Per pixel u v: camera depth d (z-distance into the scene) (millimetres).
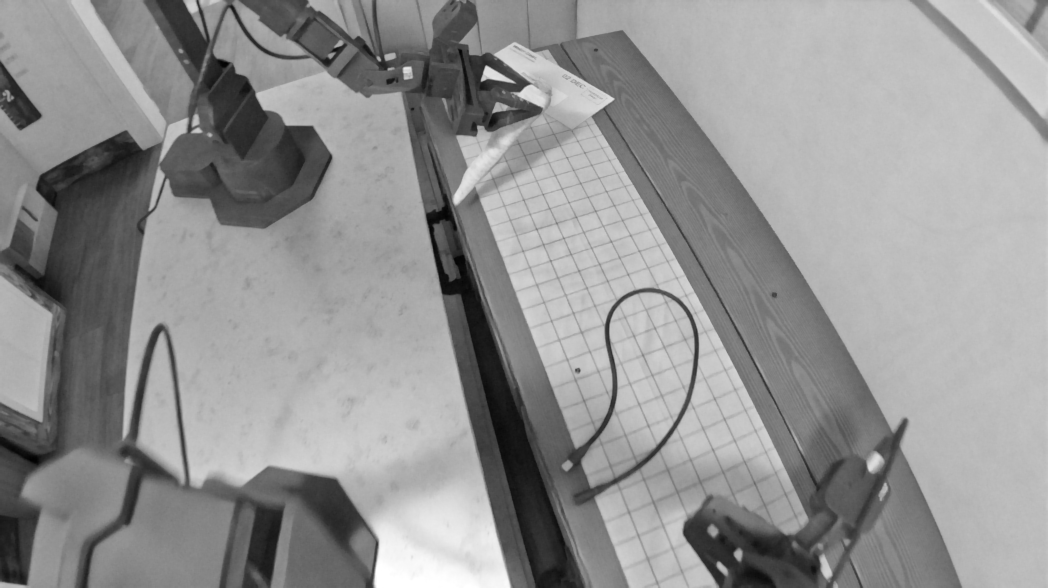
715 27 665
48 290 1726
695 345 618
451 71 573
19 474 1200
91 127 1865
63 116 1747
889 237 489
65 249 1828
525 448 1380
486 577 488
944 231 412
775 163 651
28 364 1361
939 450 476
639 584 496
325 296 656
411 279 661
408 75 557
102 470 139
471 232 721
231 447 561
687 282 666
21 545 1211
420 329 627
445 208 852
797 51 530
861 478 316
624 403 594
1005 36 265
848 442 552
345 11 1971
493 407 1440
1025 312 336
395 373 601
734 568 316
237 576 159
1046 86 246
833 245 587
